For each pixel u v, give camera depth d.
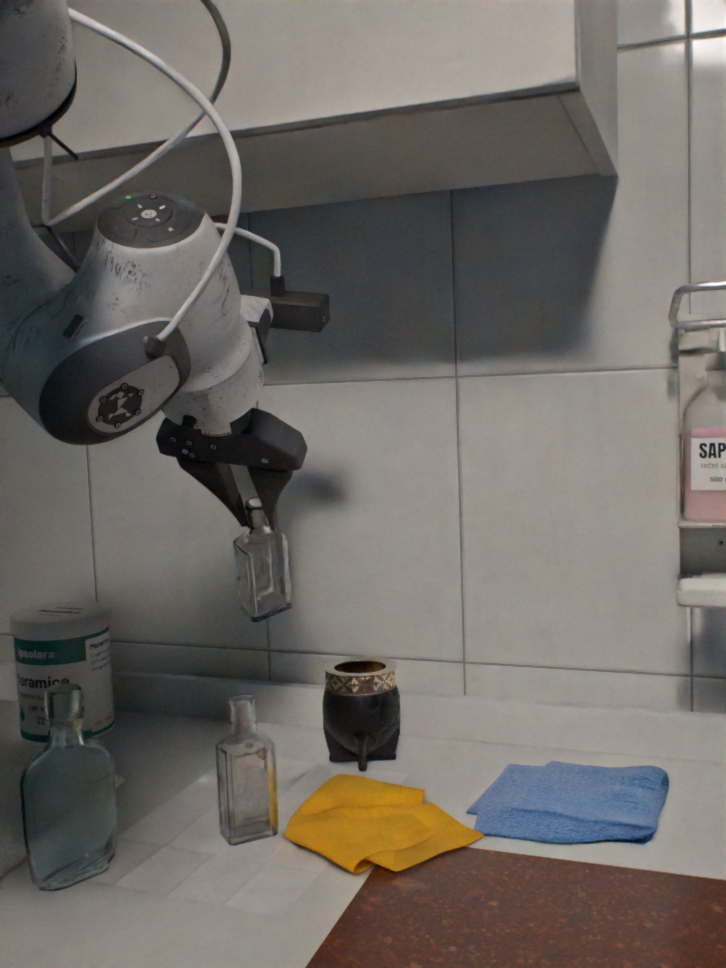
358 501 1.147
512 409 1.074
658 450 1.026
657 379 1.019
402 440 1.121
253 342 0.745
